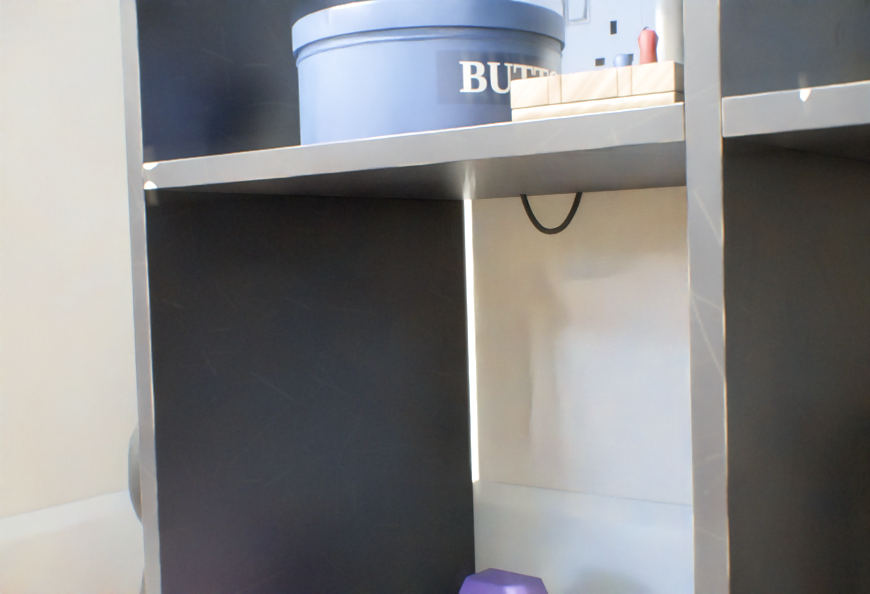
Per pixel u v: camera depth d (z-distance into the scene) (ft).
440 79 1.831
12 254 2.701
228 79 2.215
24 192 2.726
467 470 2.883
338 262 2.480
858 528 1.834
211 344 2.184
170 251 2.101
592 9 2.547
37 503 2.760
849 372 1.789
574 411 2.767
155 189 2.038
